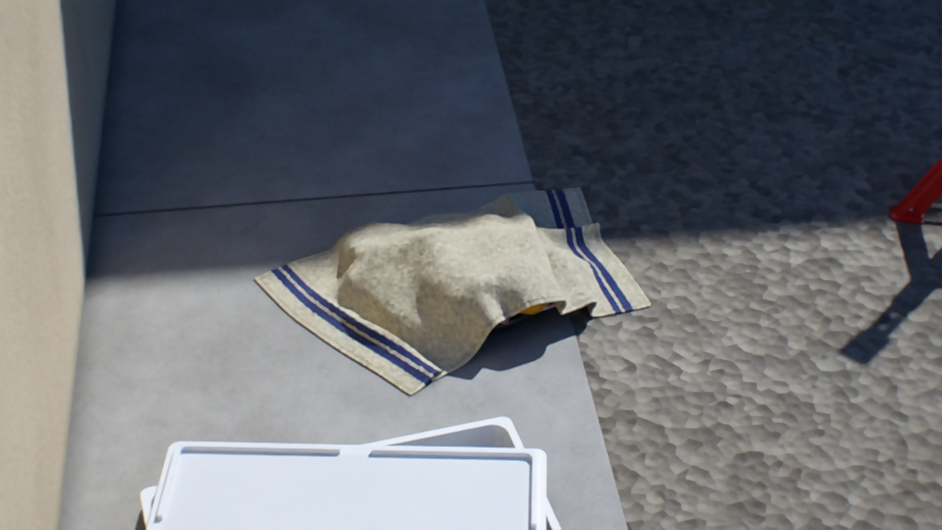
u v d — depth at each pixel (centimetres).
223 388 289.3
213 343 299.2
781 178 339.9
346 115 361.5
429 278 298.0
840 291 309.3
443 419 282.0
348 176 342.2
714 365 292.8
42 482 251.4
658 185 338.4
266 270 316.6
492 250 304.6
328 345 298.3
